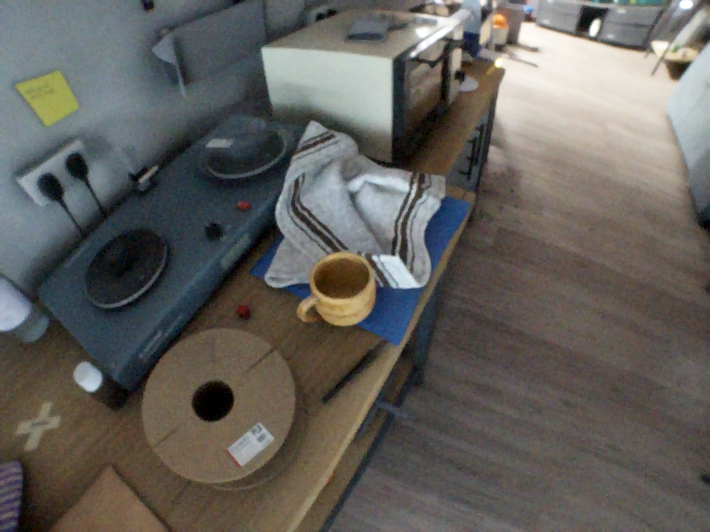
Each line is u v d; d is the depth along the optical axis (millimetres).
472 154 1148
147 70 680
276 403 405
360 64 695
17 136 500
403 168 863
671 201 2028
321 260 527
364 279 560
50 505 370
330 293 572
